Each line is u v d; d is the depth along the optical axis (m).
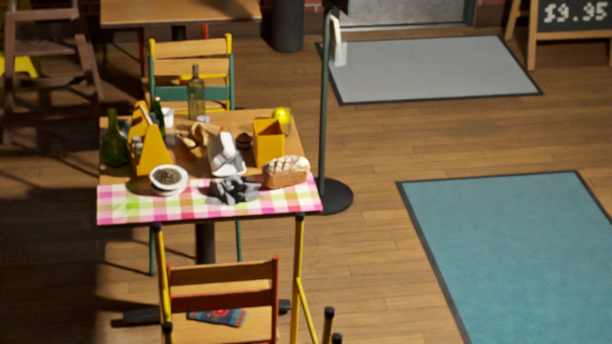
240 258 4.638
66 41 5.478
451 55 6.615
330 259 4.781
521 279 4.678
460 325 4.404
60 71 6.312
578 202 5.219
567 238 4.954
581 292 4.609
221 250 4.820
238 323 3.652
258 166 3.970
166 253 4.790
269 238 4.909
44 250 4.787
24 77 6.234
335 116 5.921
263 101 6.052
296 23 6.513
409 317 4.448
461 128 5.837
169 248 4.823
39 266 4.685
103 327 4.346
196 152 4.065
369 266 4.744
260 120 4.016
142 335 4.310
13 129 5.710
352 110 5.986
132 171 3.937
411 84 6.263
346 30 6.910
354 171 5.429
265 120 4.019
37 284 4.576
